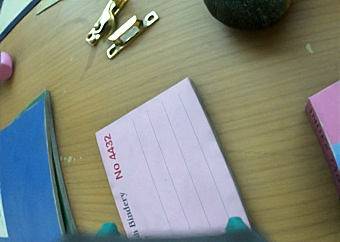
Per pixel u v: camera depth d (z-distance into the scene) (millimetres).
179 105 195
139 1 251
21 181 275
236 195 162
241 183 170
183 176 183
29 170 269
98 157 236
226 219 161
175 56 216
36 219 248
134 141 209
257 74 179
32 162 267
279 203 154
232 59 191
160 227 183
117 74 244
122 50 247
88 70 266
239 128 179
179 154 188
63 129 269
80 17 297
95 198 230
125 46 245
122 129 217
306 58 162
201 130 183
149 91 222
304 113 157
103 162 221
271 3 143
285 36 172
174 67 214
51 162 253
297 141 157
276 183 158
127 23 232
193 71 205
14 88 354
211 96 194
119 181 209
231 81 188
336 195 134
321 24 158
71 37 296
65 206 239
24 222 261
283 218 150
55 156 261
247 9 149
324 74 153
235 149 177
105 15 260
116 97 239
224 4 156
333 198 135
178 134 191
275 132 166
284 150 160
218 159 173
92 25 280
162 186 189
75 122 261
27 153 276
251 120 176
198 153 181
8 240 281
